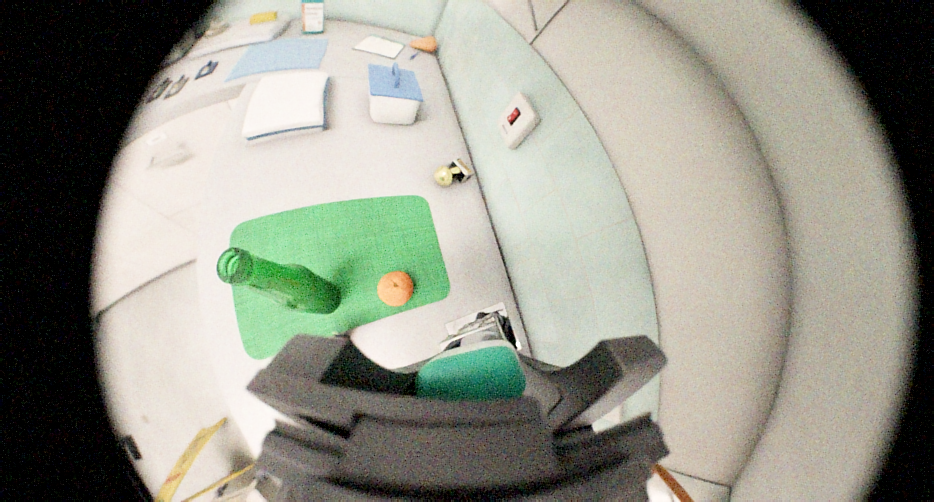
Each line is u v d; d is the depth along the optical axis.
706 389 0.144
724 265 0.114
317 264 0.189
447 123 0.360
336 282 0.207
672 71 0.067
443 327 0.312
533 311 0.393
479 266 0.376
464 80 0.306
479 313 0.176
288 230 0.157
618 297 0.230
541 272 0.341
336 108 0.181
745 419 0.094
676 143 0.110
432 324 0.300
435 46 0.303
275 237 0.143
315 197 0.184
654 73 0.082
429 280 0.305
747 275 0.095
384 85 0.183
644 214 0.173
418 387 0.056
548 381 0.062
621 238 0.203
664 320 0.187
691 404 0.162
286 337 0.149
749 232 0.084
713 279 0.127
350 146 0.215
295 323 0.161
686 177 0.118
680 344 0.172
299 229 0.169
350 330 0.215
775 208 0.054
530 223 0.324
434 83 0.339
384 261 0.258
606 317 0.255
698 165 0.103
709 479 0.119
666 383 0.194
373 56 0.204
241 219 0.101
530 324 0.415
